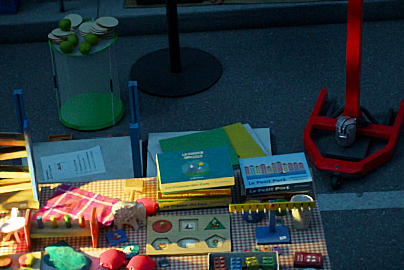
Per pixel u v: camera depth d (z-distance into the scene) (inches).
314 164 226.37
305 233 170.25
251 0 275.41
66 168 231.77
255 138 235.86
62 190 180.88
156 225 172.47
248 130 238.17
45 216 176.02
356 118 231.04
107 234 171.65
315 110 241.13
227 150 177.56
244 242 169.29
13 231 170.50
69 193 180.20
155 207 175.17
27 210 169.86
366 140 235.33
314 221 172.34
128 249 168.76
